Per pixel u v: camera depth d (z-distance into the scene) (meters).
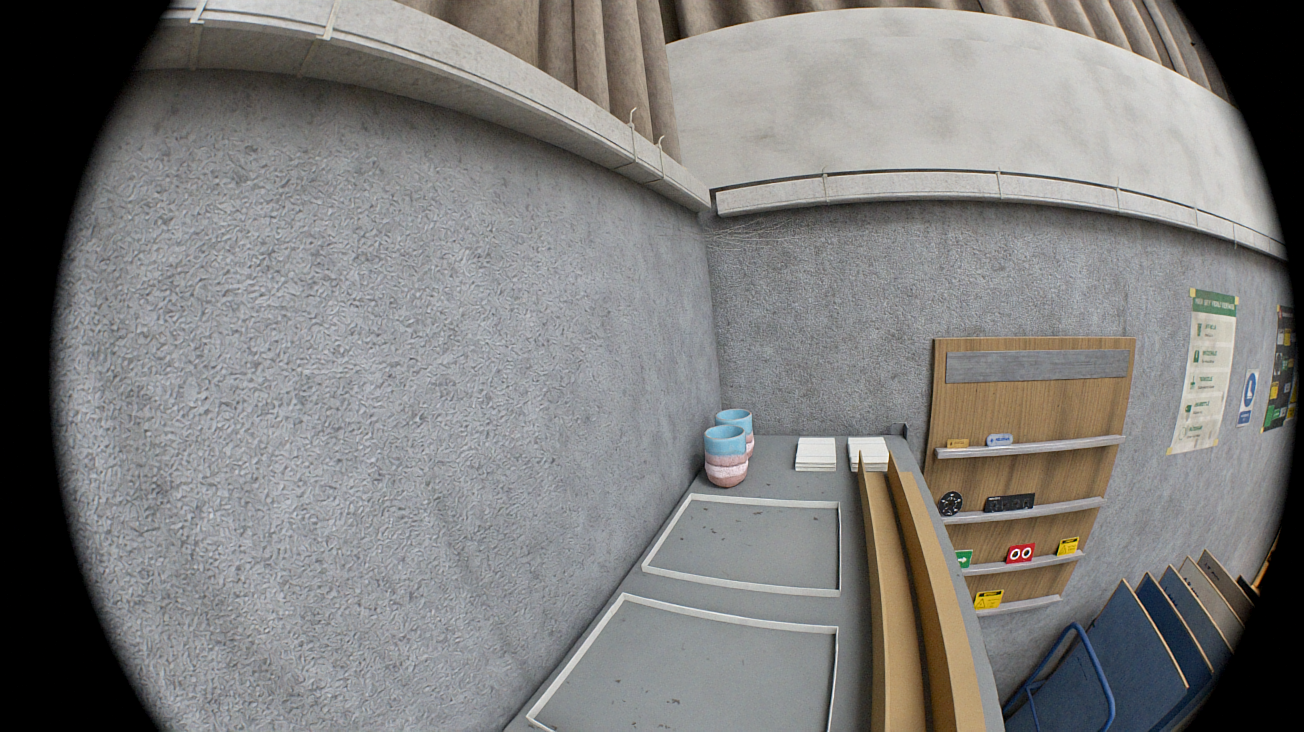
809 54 0.600
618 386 0.458
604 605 0.398
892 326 0.704
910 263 0.655
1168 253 0.296
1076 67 0.294
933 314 0.660
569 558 0.348
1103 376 0.471
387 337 0.187
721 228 0.798
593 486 0.399
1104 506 0.506
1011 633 0.681
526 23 0.299
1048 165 0.442
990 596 0.688
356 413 0.165
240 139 0.071
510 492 0.284
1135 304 0.395
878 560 0.330
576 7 0.400
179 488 0.055
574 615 0.343
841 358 0.766
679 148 0.781
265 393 0.110
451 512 0.226
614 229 0.452
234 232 0.084
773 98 0.667
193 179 0.052
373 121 0.150
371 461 0.172
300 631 0.099
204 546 0.062
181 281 0.059
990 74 0.435
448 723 0.168
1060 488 0.567
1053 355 0.534
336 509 0.144
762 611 0.350
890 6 0.494
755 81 0.668
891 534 0.422
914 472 0.566
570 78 0.435
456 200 0.230
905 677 0.215
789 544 0.460
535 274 0.320
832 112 0.629
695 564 0.449
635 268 0.505
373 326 0.177
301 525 0.121
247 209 0.089
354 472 0.160
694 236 0.751
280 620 0.090
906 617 0.283
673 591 0.403
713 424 0.840
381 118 0.155
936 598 0.252
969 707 0.155
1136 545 0.435
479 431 0.258
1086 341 0.485
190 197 0.053
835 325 0.755
